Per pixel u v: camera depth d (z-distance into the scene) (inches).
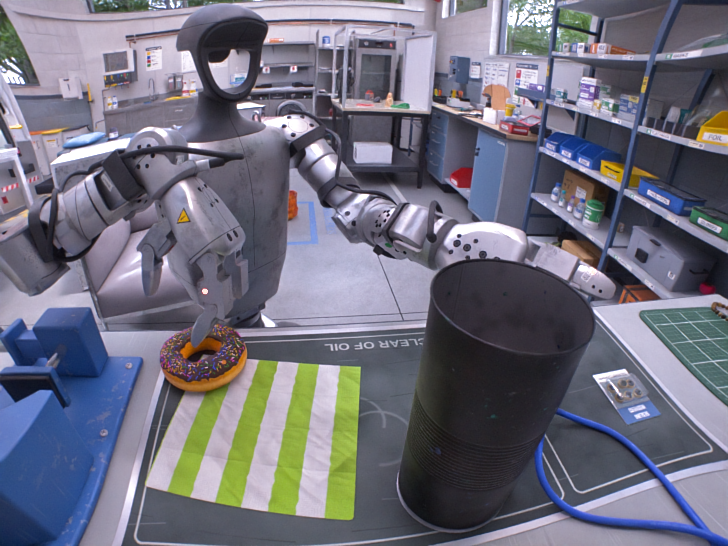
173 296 61.27
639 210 80.84
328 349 19.00
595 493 11.91
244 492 12.01
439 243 15.85
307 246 109.77
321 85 215.66
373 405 16.05
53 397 9.74
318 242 112.26
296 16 190.97
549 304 10.13
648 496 11.55
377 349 19.17
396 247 17.25
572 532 10.68
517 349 11.40
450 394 8.51
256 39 18.44
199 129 19.50
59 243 12.06
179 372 15.20
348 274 97.30
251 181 21.22
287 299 86.65
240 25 16.53
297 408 15.60
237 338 17.36
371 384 17.11
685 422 14.50
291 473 12.91
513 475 9.58
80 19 166.49
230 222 14.72
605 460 13.17
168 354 15.95
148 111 185.67
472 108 150.96
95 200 12.43
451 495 9.98
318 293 89.33
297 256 104.38
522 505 11.83
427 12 199.26
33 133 180.98
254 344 18.99
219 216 14.03
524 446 8.77
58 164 67.80
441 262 15.62
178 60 191.32
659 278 61.73
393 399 16.38
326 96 219.62
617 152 84.57
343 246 110.66
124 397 14.56
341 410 15.65
